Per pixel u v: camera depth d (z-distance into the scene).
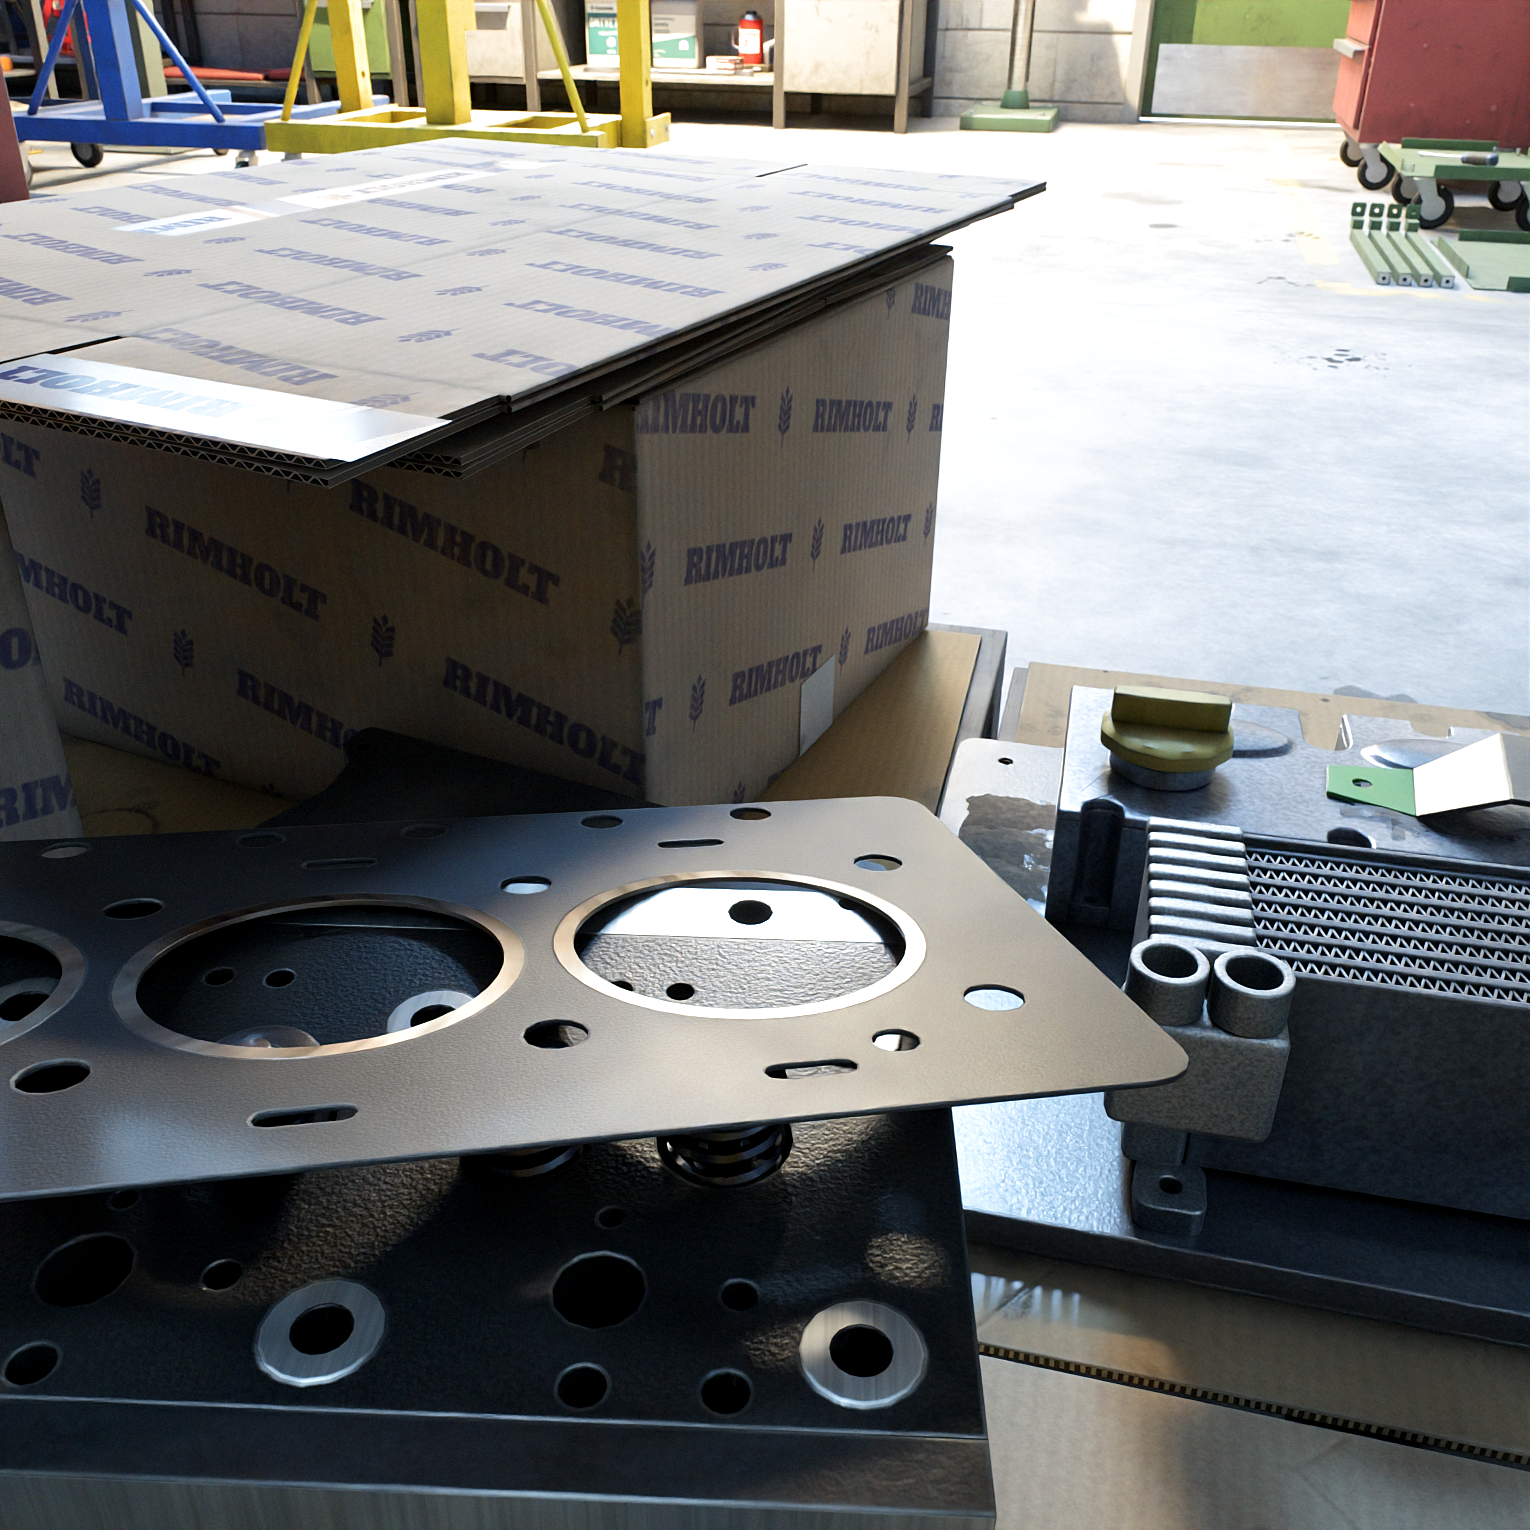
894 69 5.273
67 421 0.491
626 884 0.444
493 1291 0.311
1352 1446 0.472
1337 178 4.405
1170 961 0.514
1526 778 0.674
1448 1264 0.536
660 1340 0.300
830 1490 0.271
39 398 0.498
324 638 0.752
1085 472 1.851
